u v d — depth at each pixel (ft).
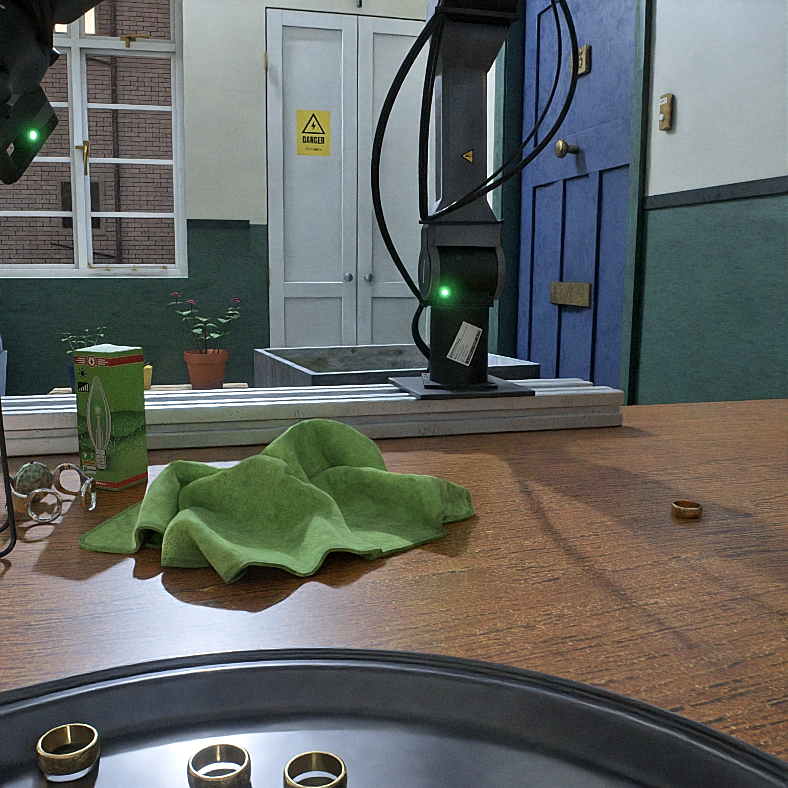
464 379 2.687
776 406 3.259
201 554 1.438
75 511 1.768
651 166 5.943
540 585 1.379
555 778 0.840
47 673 1.052
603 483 2.050
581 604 1.300
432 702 0.965
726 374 5.161
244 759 0.840
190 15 8.963
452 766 0.862
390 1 9.494
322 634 1.186
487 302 2.698
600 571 1.444
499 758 0.876
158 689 0.950
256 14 9.140
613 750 0.867
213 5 9.007
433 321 2.717
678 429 2.763
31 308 9.048
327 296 9.894
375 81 9.639
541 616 1.254
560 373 8.141
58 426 2.283
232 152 9.328
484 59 2.589
